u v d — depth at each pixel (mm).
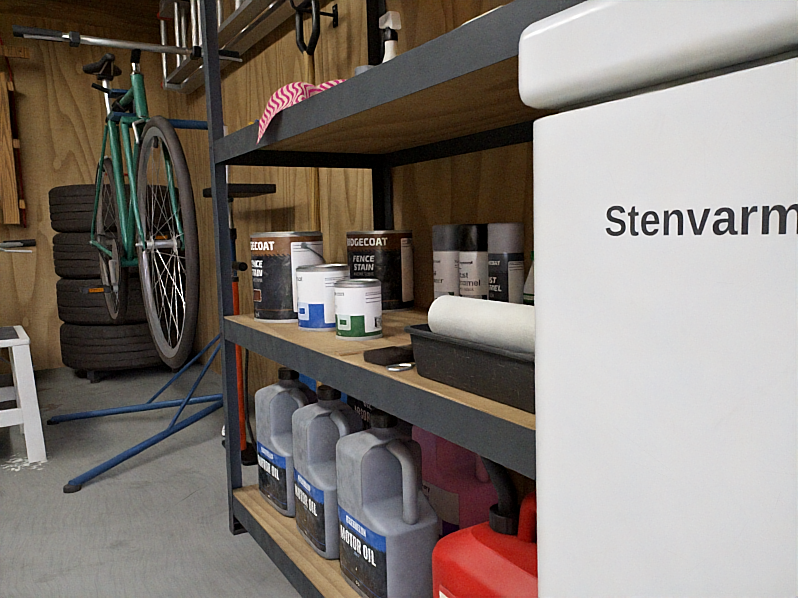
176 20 3085
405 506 1067
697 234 351
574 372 436
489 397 746
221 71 2949
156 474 2014
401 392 853
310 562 1250
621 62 382
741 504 343
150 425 2530
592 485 430
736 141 330
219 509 1744
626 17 376
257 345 1345
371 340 1169
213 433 2402
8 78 3496
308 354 1115
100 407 2820
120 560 1495
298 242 1415
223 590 1354
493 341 760
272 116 1156
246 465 2056
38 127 3576
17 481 2002
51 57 3585
